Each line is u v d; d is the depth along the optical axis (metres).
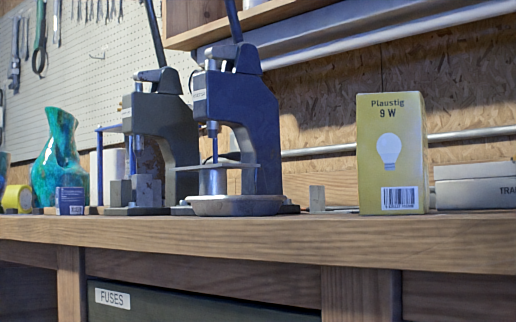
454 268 0.522
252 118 1.081
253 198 0.860
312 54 1.521
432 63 1.496
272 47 1.598
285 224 0.674
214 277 0.811
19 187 2.296
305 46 1.593
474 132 1.387
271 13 1.496
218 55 1.063
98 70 2.670
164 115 1.247
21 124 3.314
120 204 1.187
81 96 2.783
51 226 1.114
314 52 1.515
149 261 0.926
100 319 1.035
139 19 2.431
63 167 2.008
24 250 1.288
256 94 1.089
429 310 0.574
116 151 1.658
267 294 0.737
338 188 1.680
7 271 1.839
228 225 0.744
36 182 1.980
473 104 1.413
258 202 0.871
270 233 0.691
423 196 0.688
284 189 1.832
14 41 3.342
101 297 1.032
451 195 1.004
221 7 1.903
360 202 0.704
